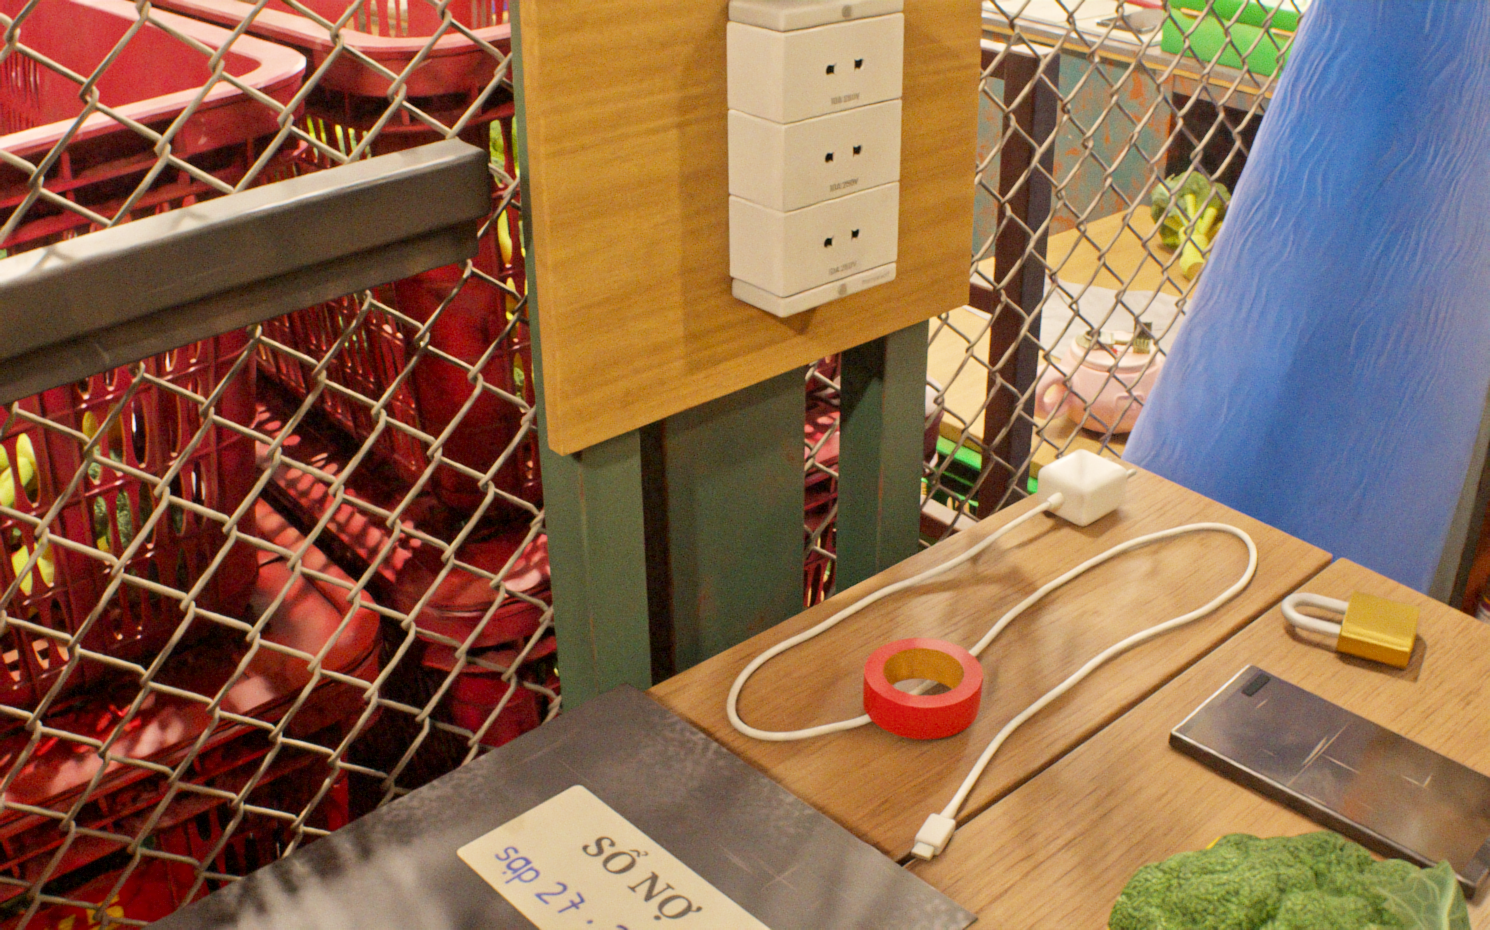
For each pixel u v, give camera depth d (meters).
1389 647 0.714
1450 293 0.938
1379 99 0.877
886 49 0.655
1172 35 1.924
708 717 0.700
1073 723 0.692
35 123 1.048
